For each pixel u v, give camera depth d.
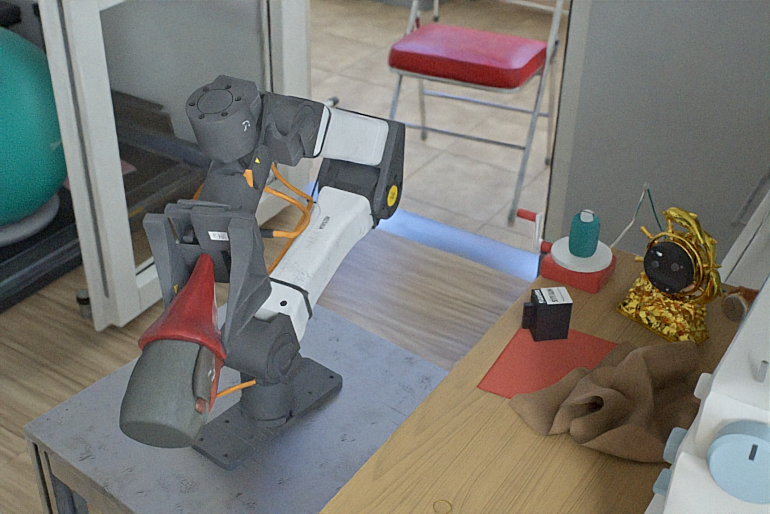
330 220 1.199
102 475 1.112
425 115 3.280
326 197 1.225
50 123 2.470
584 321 1.260
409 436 1.081
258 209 2.768
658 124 2.244
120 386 1.239
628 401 1.112
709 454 0.732
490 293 2.600
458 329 2.468
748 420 0.730
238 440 1.148
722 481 0.735
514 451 1.064
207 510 1.071
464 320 2.500
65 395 2.241
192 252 0.943
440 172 3.155
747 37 2.048
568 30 2.291
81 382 2.279
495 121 3.475
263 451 1.147
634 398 1.105
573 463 1.050
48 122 2.463
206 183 0.959
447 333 2.454
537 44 2.889
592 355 1.201
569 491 1.016
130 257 2.351
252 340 1.094
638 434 1.023
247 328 1.105
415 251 2.765
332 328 1.345
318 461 1.135
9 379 2.284
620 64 2.229
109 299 2.366
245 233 0.884
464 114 3.520
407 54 2.768
